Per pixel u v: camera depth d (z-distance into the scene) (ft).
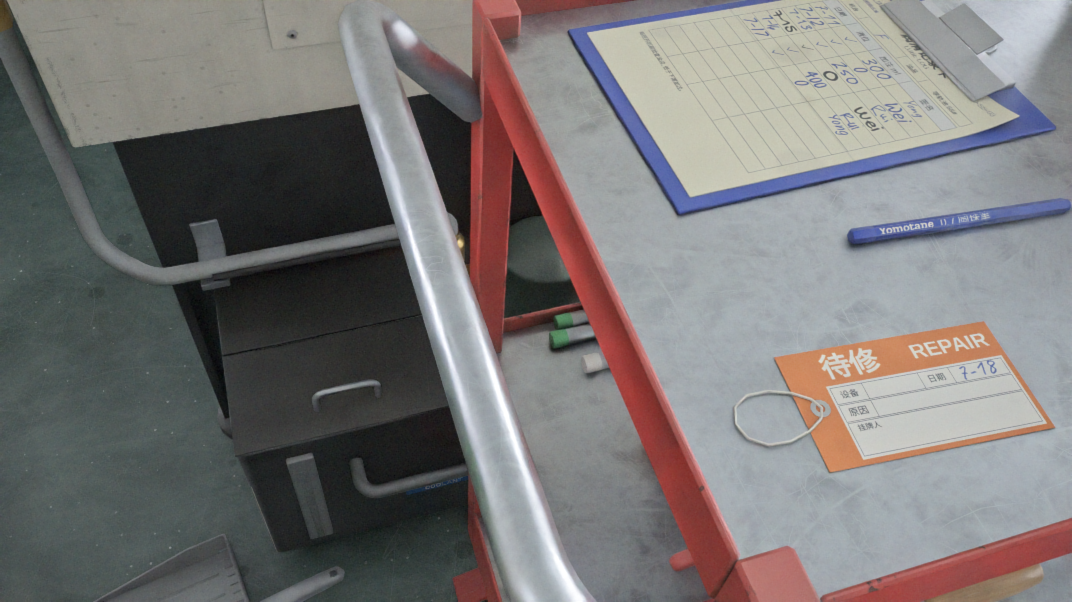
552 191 1.552
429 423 3.463
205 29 2.660
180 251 3.411
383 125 1.457
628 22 1.880
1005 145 1.715
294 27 2.731
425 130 3.317
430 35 2.910
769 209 1.574
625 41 1.834
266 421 3.324
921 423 1.313
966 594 2.236
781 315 1.428
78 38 2.564
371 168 3.380
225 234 3.414
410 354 3.544
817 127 1.699
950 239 1.552
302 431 3.306
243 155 3.156
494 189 2.165
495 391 1.152
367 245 3.385
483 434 1.112
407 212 1.343
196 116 2.879
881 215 1.580
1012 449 1.297
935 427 1.310
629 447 2.535
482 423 1.121
